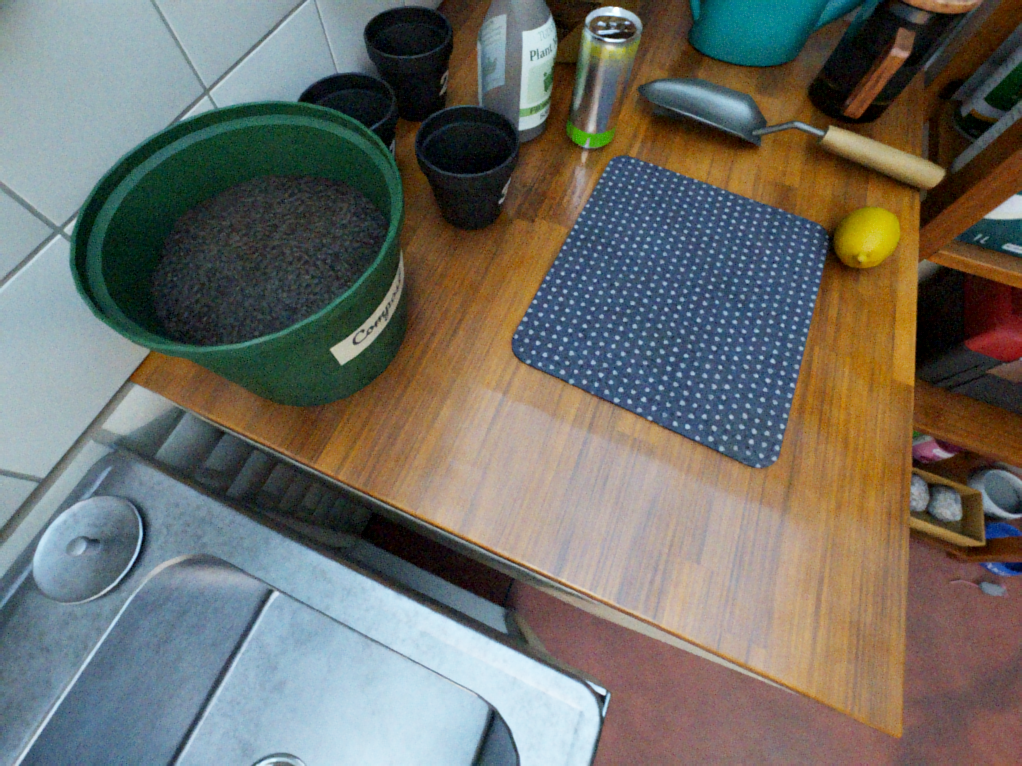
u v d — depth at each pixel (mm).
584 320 401
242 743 479
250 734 482
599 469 350
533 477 347
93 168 299
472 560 1157
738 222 449
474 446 358
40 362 312
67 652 325
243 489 603
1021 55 506
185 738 477
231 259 327
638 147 498
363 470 350
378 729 484
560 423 365
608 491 343
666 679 1047
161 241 328
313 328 250
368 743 479
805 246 436
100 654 333
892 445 357
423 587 971
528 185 473
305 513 814
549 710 310
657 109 525
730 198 462
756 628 304
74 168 289
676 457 353
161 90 321
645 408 367
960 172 461
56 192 285
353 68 498
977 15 534
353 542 991
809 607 309
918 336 812
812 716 1017
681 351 389
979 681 1043
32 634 330
